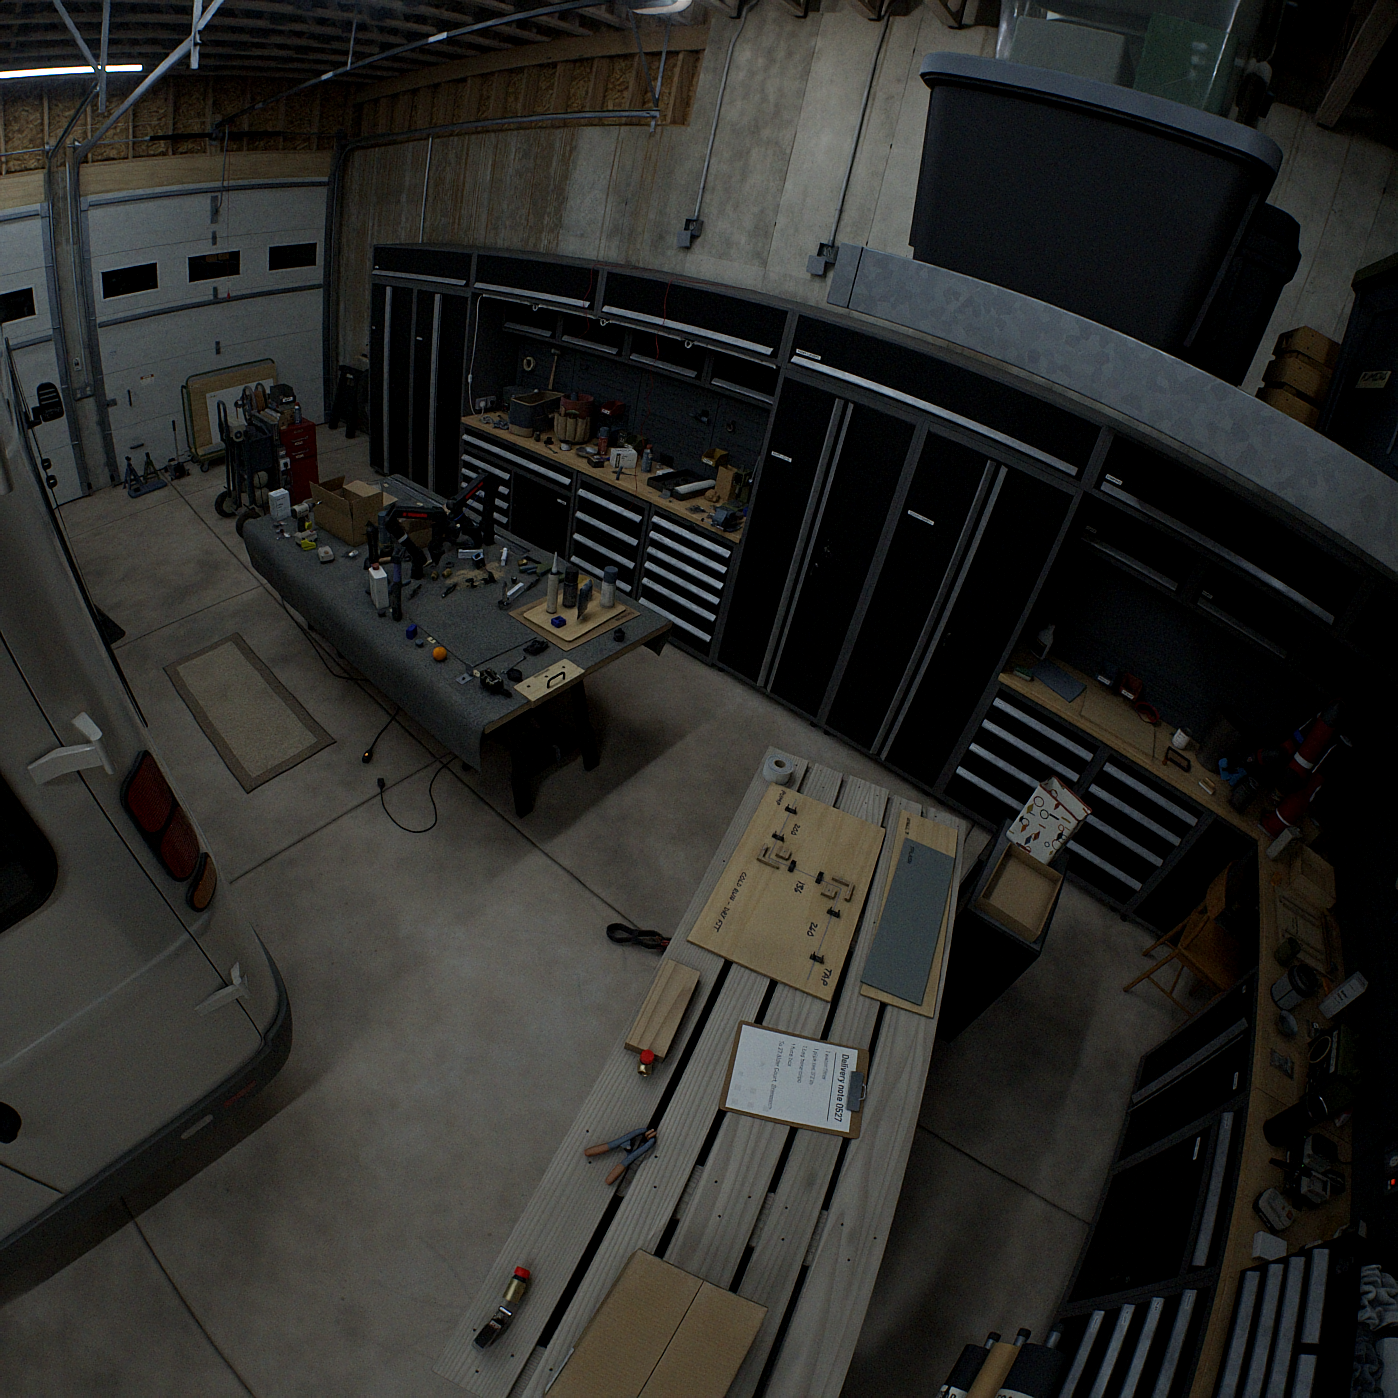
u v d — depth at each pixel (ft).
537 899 9.441
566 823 10.647
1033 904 7.231
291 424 15.699
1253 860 9.401
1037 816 7.615
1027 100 1.580
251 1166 5.523
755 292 11.619
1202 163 1.355
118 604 12.598
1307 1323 2.391
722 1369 2.469
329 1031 7.140
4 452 1.777
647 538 14.051
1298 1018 5.760
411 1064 7.116
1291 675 8.842
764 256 11.586
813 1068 4.540
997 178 1.821
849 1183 3.859
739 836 6.255
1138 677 10.563
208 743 10.210
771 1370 3.104
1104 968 9.887
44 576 2.494
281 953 7.761
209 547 15.114
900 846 6.443
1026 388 8.385
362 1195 5.698
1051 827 7.460
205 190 14.136
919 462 9.926
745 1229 3.536
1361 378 1.916
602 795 11.256
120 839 3.264
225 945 4.398
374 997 7.677
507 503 16.352
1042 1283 5.769
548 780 11.287
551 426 15.820
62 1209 3.244
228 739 10.375
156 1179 4.960
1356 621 6.520
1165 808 9.427
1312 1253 2.845
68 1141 3.270
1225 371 4.044
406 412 17.483
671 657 14.658
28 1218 2.983
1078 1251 6.086
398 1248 5.343
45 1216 3.106
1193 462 8.049
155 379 16.651
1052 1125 7.589
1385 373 1.667
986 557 9.924
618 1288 2.775
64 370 13.772
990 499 9.443
